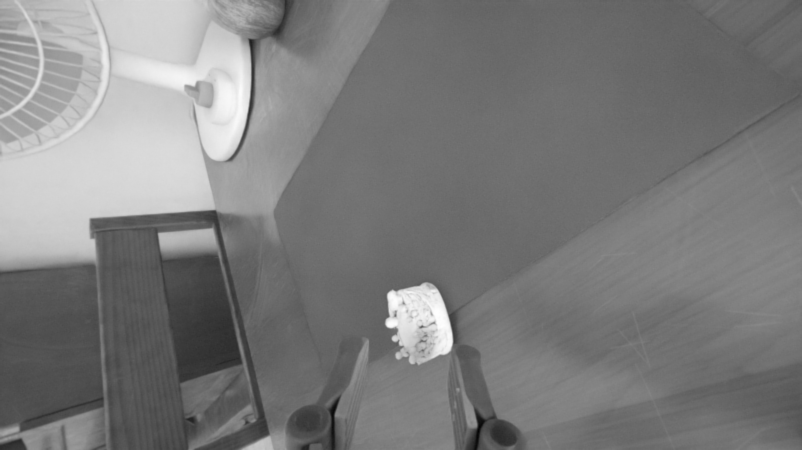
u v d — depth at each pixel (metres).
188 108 0.668
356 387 0.128
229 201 0.493
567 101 0.154
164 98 0.632
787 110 0.109
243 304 0.461
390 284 0.242
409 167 0.226
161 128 0.679
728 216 0.119
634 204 0.139
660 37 0.129
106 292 0.488
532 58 0.165
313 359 0.328
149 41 0.545
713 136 0.119
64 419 0.692
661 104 0.129
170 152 0.735
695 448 0.127
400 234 0.233
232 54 0.417
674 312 0.130
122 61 0.396
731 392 0.120
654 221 0.134
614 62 0.140
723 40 0.117
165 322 0.503
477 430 0.119
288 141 0.357
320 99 0.310
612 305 0.145
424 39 0.214
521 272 0.174
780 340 0.111
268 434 0.487
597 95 0.145
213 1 0.319
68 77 0.336
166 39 0.553
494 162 0.181
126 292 0.500
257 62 0.410
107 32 0.512
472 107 0.190
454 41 0.198
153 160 0.734
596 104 0.145
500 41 0.177
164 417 0.445
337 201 0.288
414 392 0.231
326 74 0.302
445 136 0.204
